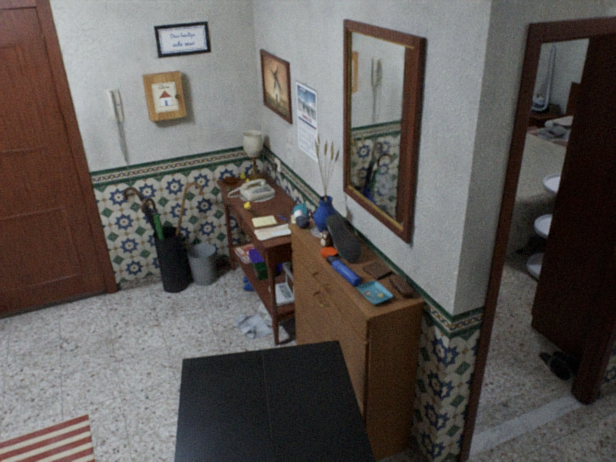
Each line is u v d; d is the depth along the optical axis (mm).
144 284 4154
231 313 3818
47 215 3635
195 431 1975
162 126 3687
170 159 3813
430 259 2210
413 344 2410
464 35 1723
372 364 2356
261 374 2229
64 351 3500
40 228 3654
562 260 3219
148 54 3447
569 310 3252
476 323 2237
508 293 3941
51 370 3344
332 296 2555
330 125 2840
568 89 5771
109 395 3147
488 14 1604
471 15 1672
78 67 3313
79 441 2844
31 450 2798
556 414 2933
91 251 3876
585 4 1729
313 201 3319
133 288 4126
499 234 2030
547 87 5891
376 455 2677
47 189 3561
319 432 1957
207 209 4105
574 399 3023
